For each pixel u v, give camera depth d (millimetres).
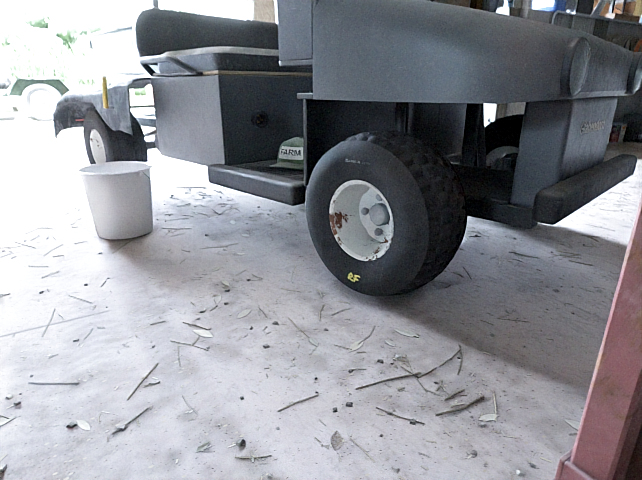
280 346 982
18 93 6948
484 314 1119
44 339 1010
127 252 1536
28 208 2086
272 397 822
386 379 868
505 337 1017
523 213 1150
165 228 1786
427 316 1110
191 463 678
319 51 1077
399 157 1007
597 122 1199
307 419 768
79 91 2269
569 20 3714
